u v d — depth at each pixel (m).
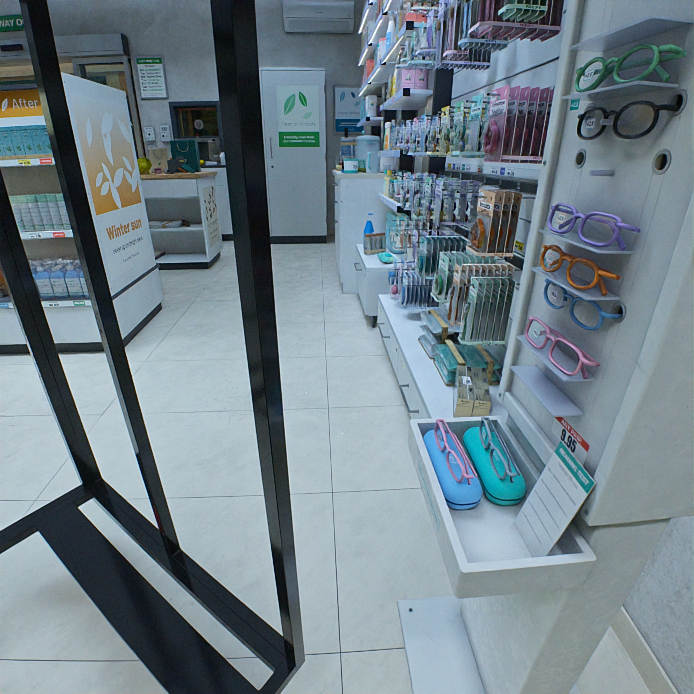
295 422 1.691
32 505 1.260
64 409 0.983
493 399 1.361
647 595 0.831
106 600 0.798
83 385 1.943
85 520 0.981
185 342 2.397
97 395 1.863
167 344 2.371
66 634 0.907
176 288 3.359
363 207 2.939
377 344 2.383
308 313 2.836
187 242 4.095
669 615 0.770
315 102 4.311
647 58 0.338
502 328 1.141
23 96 1.960
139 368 2.104
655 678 0.786
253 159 0.345
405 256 2.694
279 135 4.433
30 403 1.793
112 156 2.162
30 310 0.867
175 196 3.555
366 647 0.904
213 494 1.326
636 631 0.850
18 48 4.200
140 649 0.716
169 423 1.676
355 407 1.793
